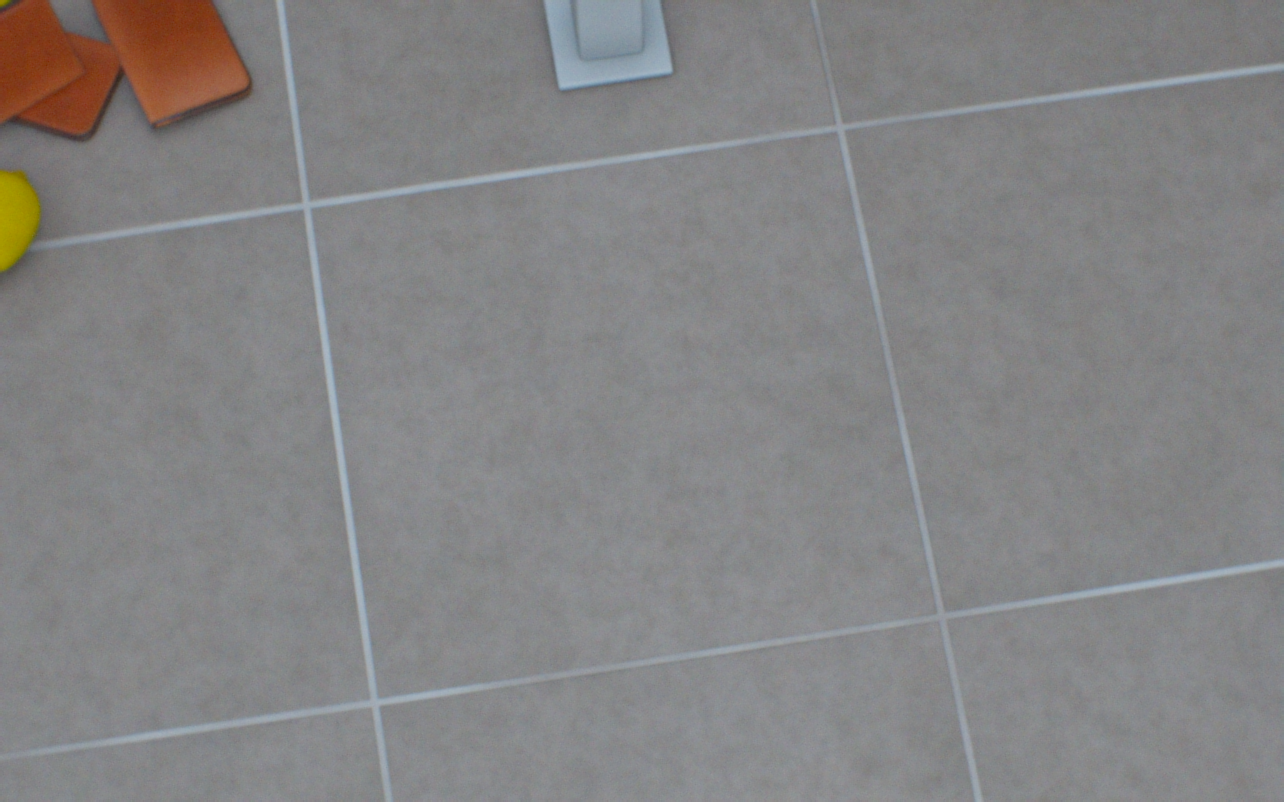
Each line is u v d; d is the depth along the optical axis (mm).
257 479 2147
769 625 2104
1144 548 2120
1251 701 2080
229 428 2161
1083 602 2107
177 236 2214
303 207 2221
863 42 2262
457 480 2145
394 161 2233
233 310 2193
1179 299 2186
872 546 2124
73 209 2223
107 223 2218
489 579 2119
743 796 2062
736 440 2153
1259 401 2158
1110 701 2082
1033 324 2181
